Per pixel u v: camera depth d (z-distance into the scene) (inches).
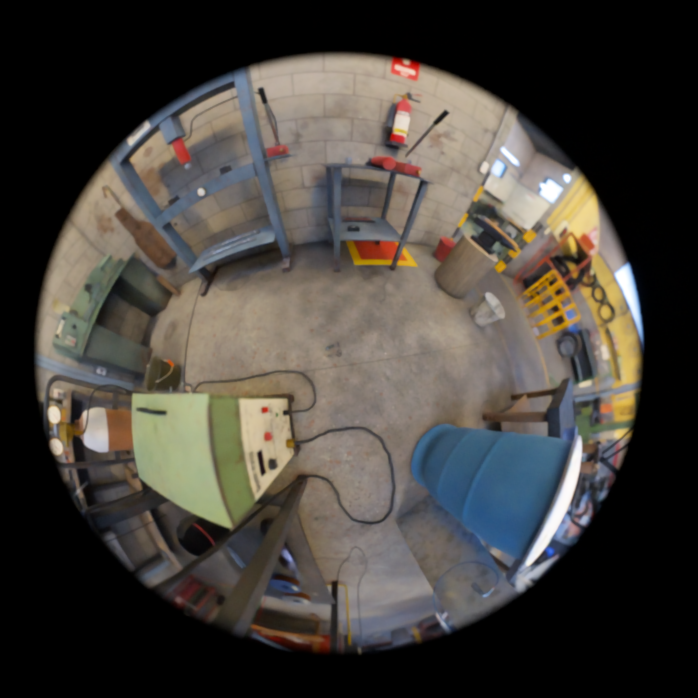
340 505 21.91
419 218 39.68
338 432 28.45
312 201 33.03
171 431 6.85
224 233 34.36
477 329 37.81
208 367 32.42
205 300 40.77
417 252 50.20
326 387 31.64
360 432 28.47
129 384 24.86
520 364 33.57
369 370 33.00
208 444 7.02
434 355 34.39
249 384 31.39
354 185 28.52
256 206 29.60
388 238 33.02
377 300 39.69
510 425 20.76
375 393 31.28
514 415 17.89
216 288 42.57
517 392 29.84
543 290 30.45
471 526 5.72
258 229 36.34
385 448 26.59
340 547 17.05
